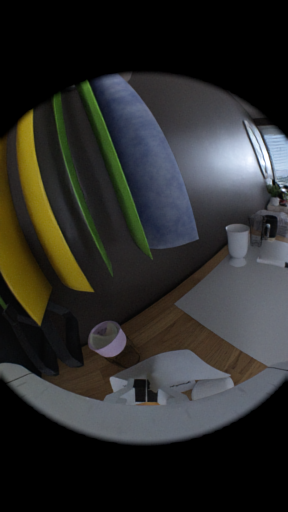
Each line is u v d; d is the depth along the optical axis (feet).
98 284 0.932
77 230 0.769
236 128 1.504
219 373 0.361
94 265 0.884
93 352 0.847
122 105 0.307
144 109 0.332
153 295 1.235
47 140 0.450
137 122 0.366
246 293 0.873
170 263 1.240
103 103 0.318
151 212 0.597
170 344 0.777
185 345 0.732
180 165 1.023
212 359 0.569
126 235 0.951
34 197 0.311
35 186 0.286
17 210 0.516
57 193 0.637
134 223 0.447
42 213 0.334
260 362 0.369
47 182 0.578
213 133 1.146
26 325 0.579
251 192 2.115
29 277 0.409
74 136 0.542
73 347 0.559
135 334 0.938
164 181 0.503
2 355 0.200
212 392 0.288
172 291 1.254
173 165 0.475
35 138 0.385
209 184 1.280
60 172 0.601
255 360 0.404
